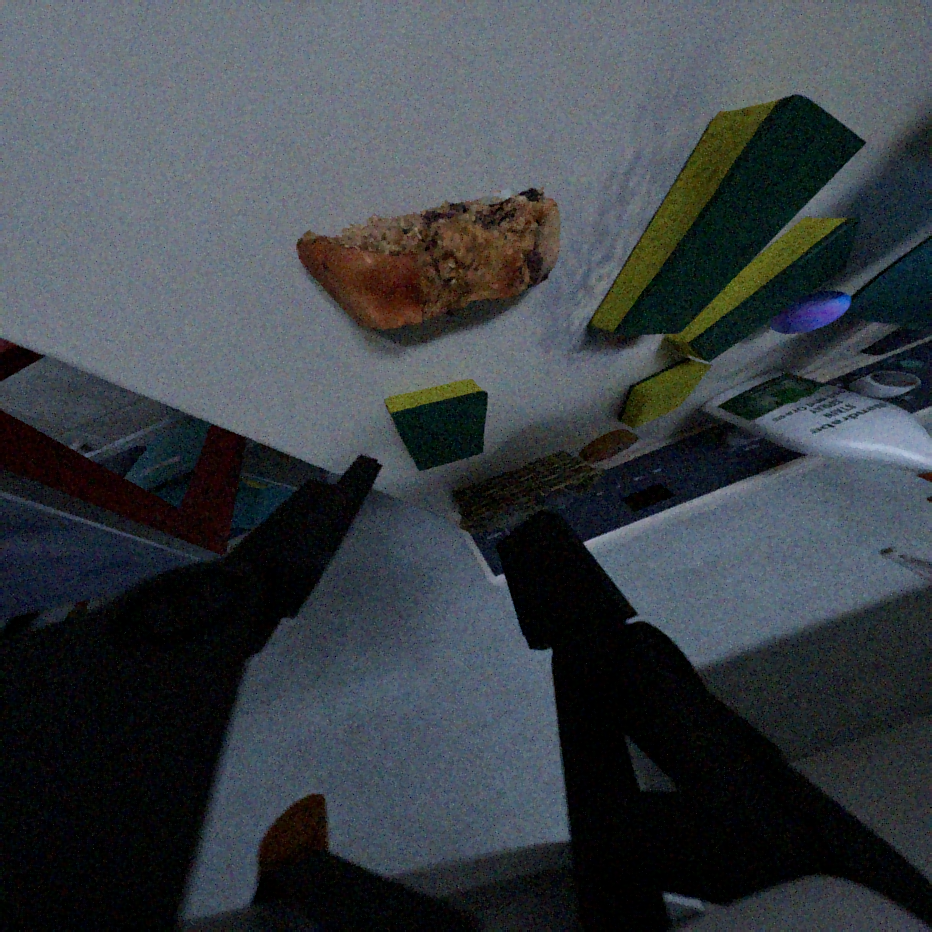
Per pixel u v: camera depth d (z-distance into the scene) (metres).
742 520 0.528
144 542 0.177
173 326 0.079
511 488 0.295
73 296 0.066
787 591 0.448
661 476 0.424
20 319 0.067
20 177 0.050
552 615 0.059
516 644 0.506
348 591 0.669
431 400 0.130
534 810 0.381
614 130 0.074
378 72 0.054
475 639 0.530
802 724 0.363
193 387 0.097
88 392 0.721
